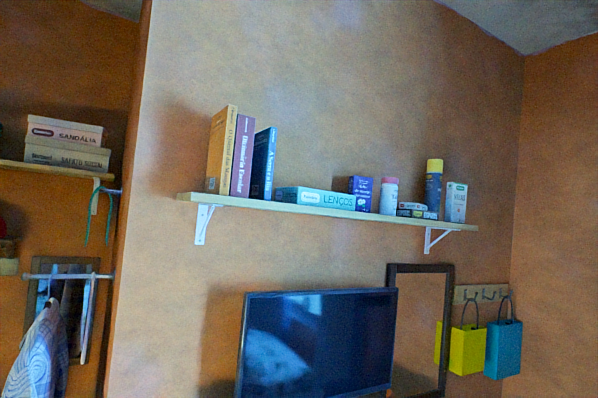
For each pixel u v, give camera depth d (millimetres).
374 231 1201
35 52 1518
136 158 805
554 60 1594
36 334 876
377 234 1208
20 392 793
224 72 912
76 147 1423
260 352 861
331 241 1104
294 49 1023
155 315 831
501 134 1612
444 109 1391
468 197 1484
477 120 1511
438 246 1383
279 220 1004
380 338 1077
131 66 1717
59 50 1563
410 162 1291
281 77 1001
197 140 878
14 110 1483
